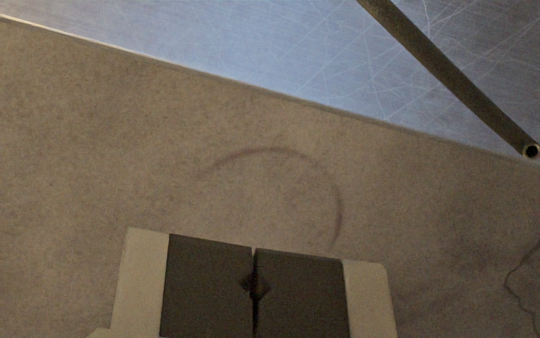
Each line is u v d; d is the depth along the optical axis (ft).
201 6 0.891
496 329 4.821
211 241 0.368
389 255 4.559
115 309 0.330
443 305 4.714
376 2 0.526
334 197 4.399
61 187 4.152
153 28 0.890
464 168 4.463
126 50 0.898
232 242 4.390
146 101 4.081
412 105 0.964
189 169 4.226
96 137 4.099
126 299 0.334
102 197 4.201
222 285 0.345
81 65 3.978
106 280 4.347
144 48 0.896
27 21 0.870
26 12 0.865
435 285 4.664
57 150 4.089
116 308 0.330
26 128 4.032
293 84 0.934
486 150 1.003
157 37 0.894
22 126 4.026
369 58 0.938
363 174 4.383
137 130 4.120
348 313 0.339
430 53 0.471
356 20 0.922
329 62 0.932
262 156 4.264
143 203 4.245
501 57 0.962
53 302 4.340
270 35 0.912
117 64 4.002
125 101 4.065
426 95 0.963
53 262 4.270
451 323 4.760
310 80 0.936
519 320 4.826
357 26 0.924
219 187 4.281
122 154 4.147
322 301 0.342
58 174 4.128
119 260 4.323
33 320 4.354
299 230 4.428
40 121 4.032
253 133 4.218
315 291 0.346
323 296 0.345
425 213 4.512
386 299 0.345
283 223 4.401
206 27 0.899
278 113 4.205
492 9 0.942
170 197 4.257
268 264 0.356
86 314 4.390
